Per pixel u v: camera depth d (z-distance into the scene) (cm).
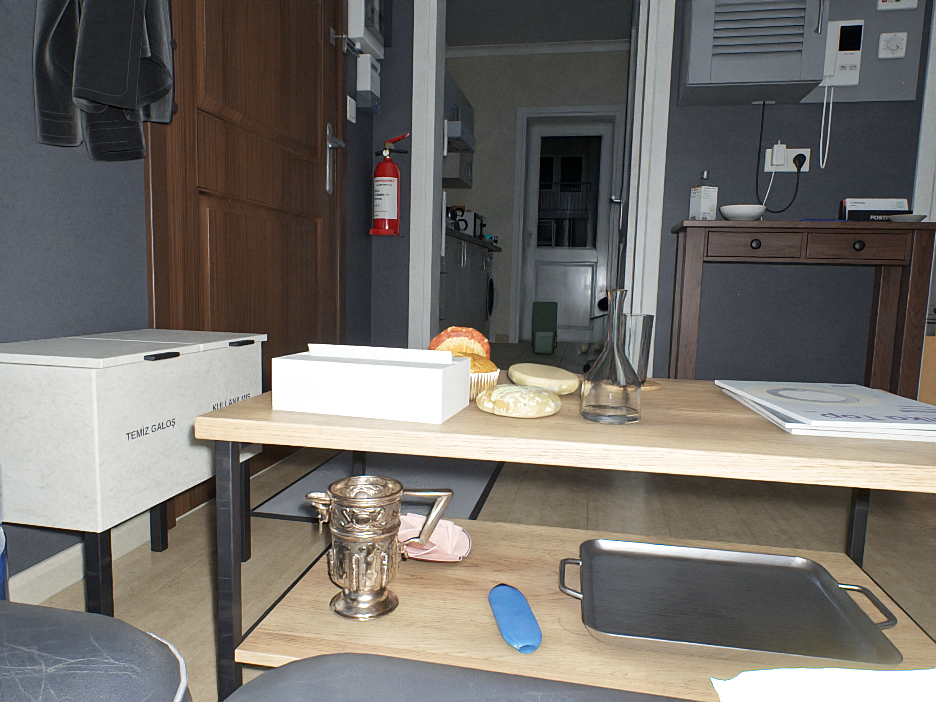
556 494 176.3
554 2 492.0
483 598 87.6
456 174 546.1
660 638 78.2
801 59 207.1
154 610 109.9
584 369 421.4
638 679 70.6
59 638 26.2
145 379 94.7
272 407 75.9
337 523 80.7
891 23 223.7
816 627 81.8
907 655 76.7
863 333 237.4
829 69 223.6
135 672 25.4
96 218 121.1
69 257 115.3
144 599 113.5
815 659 72.0
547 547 105.2
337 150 229.6
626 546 102.7
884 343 227.2
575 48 574.9
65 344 99.7
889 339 226.7
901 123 227.7
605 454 62.8
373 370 71.0
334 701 22.6
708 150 241.0
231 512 72.2
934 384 266.7
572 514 161.3
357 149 249.0
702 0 210.7
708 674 71.8
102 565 90.5
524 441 64.1
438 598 87.3
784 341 243.0
